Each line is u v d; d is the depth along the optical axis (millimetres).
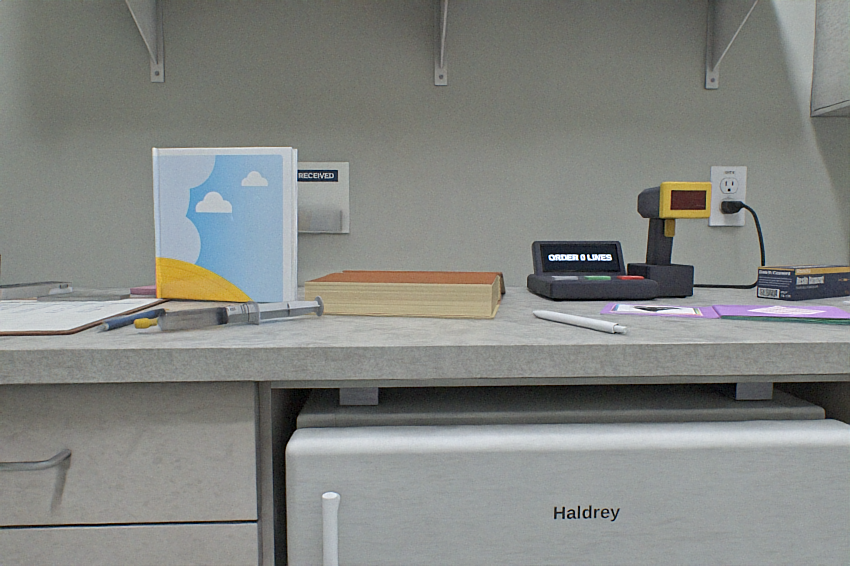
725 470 522
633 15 1070
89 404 524
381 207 1077
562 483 516
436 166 1075
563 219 1095
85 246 1057
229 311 611
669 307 747
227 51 1041
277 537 578
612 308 741
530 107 1075
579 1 1063
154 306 779
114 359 497
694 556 527
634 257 1107
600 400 616
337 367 507
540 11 1061
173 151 821
